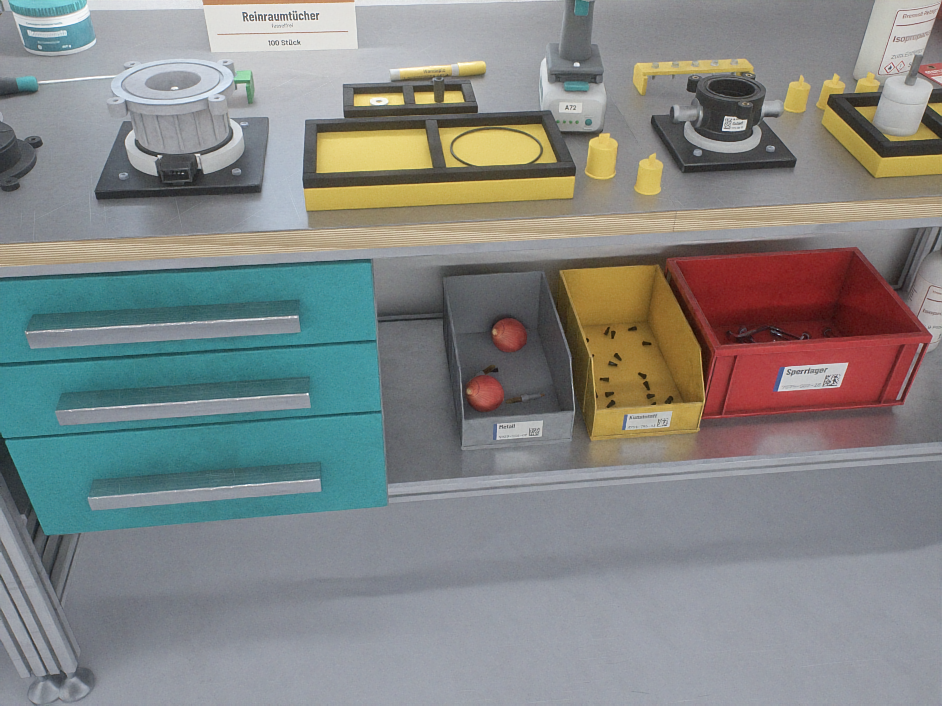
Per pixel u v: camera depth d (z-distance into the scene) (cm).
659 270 183.9
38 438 115.7
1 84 119.8
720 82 110.6
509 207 100.3
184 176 101.0
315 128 106.2
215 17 131.6
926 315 182.0
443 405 173.5
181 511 126.9
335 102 121.5
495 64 132.6
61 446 116.8
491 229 99.1
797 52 137.2
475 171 98.4
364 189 98.1
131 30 140.9
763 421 171.1
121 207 99.2
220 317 103.8
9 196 100.6
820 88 126.7
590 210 100.0
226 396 111.1
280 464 123.5
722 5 153.6
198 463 121.5
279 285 105.2
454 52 136.1
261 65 131.1
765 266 184.7
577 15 107.8
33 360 107.9
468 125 109.5
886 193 103.5
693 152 108.6
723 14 150.2
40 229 95.4
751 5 153.7
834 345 161.5
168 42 137.4
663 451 164.5
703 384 163.4
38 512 123.7
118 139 109.3
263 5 131.3
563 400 169.4
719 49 138.0
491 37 141.2
